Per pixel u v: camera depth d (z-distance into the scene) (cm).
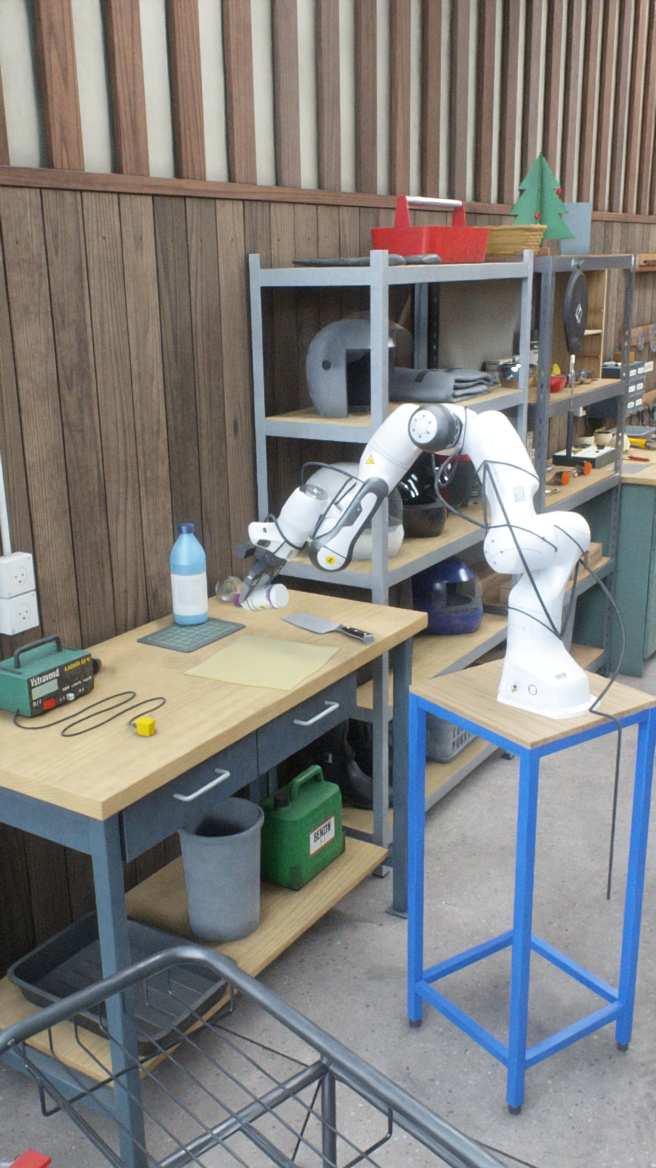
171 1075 252.0
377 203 349.9
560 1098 242.4
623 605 479.9
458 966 269.0
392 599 337.3
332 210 330.1
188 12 266.1
